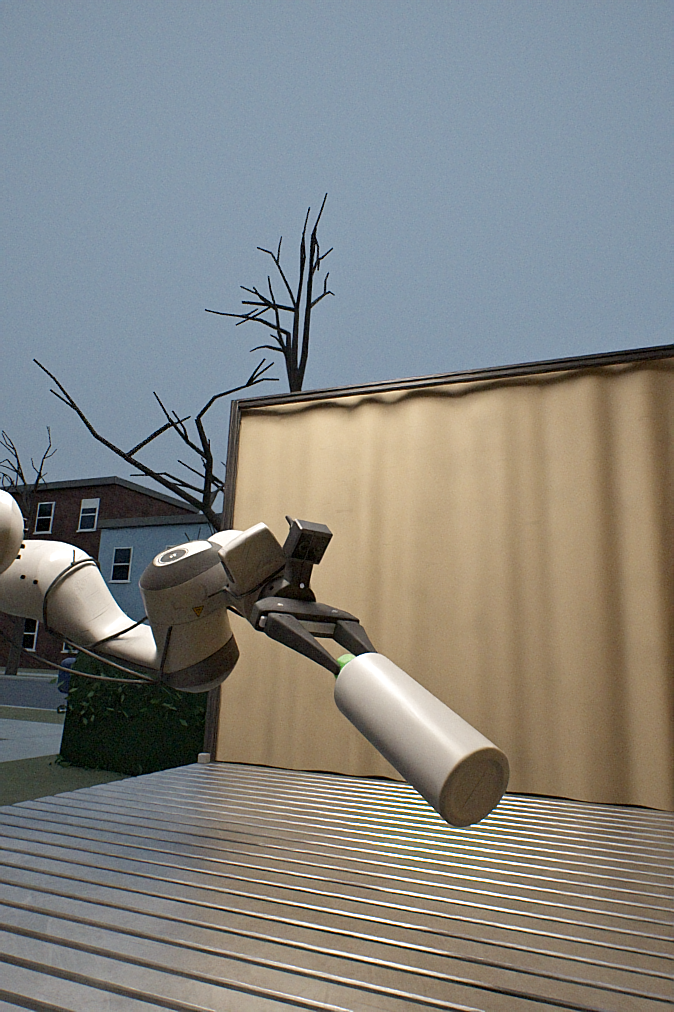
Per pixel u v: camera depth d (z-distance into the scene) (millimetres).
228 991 448
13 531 669
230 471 1532
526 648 1246
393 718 521
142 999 441
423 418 1418
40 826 842
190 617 788
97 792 1055
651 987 477
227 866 712
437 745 481
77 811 927
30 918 556
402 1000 445
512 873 729
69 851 743
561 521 1269
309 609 716
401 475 1415
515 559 1285
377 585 1389
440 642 1307
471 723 1245
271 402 1533
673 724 1114
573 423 1297
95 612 902
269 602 700
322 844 814
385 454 1449
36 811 918
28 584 877
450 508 1363
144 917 567
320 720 1367
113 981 455
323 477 1481
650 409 1245
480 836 877
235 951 509
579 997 458
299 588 745
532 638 1246
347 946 525
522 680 1236
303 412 1544
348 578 1414
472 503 1341
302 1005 440
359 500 1435
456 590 1320
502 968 505
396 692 541
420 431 1413
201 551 802
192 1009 427
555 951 531
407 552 1363
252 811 968
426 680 1299
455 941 543
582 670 1186
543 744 1200
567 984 476
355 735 1319
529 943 544
